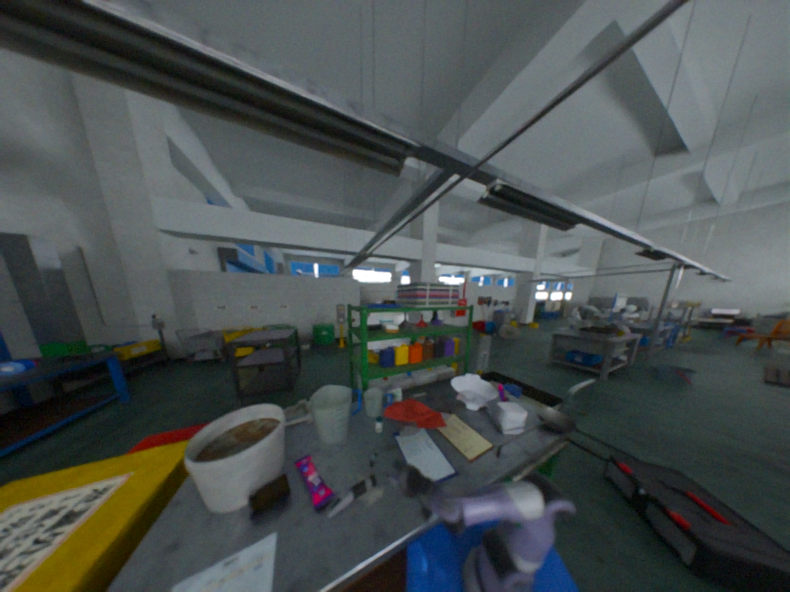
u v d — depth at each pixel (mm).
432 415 870
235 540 426
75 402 1770
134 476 565
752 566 676
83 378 1959
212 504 468
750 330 5082
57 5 364
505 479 643
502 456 653
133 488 529
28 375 1321
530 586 322
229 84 515
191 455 491
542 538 313
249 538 429
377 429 767
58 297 1806
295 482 560
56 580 357
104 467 595
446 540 491
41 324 1750
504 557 344
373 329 1247
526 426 806
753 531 771
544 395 1557
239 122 599
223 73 474
